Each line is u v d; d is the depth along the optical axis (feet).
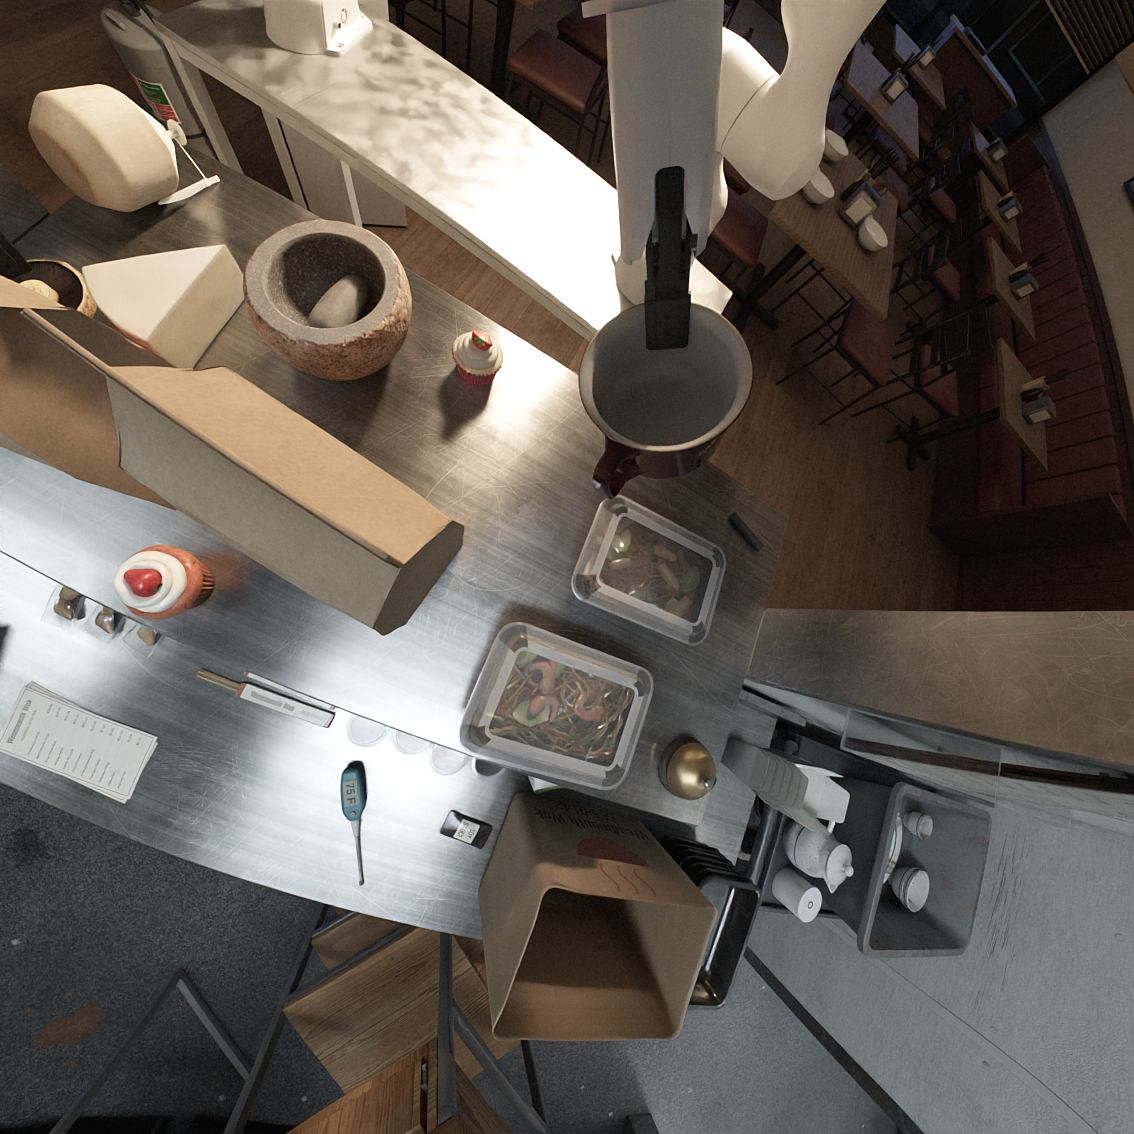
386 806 1.872
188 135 3.401
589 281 2.382
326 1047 2.390
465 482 1.598
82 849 3.015
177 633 1.162
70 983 2.748
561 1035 1.284
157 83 2.880
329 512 0.659
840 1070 5.703
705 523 2.019
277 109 1.893
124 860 3.139
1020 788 1.106
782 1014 5.465
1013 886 2.781
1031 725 0.906
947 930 2.785
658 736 1.731
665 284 0.631
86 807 1.406
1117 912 2.160
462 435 1.625
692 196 0.533
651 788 1.678
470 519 1.582
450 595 1.506
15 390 0.635
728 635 1.960
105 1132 2.648
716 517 2.053
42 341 0.650
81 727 1.449
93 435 0.843
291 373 1.414
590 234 2.452
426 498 1.531
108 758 1.471
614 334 0.854
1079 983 2.131
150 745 1.545
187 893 3.290
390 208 4.910
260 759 1.709
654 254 0.681
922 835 3.209
